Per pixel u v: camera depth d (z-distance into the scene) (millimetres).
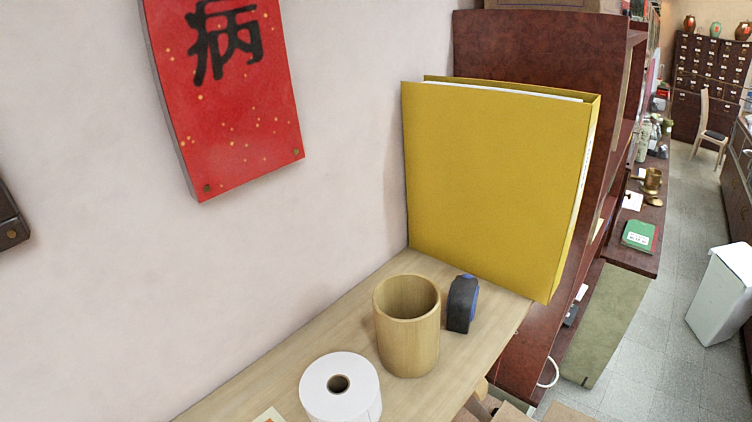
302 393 342
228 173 319
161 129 279
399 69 495
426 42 523
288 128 356
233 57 287
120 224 271
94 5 199
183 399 364
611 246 1353
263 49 307
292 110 353
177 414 360
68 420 247
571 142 367
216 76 281
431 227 584
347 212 501
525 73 513
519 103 390
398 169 564
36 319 216
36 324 217
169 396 347
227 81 291
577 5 444
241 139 319
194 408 370
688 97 4301
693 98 4245
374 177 524
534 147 401
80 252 245
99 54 218
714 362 1511
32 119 189
